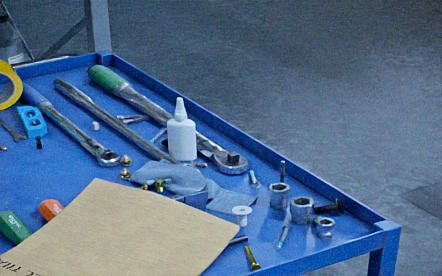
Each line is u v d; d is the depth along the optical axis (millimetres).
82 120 1573
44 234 1211
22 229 1219
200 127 1543
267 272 1133
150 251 1190
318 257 1165
